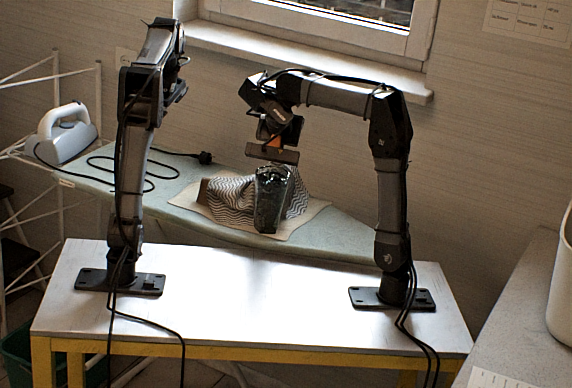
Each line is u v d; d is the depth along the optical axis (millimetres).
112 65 2475
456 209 2077
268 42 2238
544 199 1950
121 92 1590
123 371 2668
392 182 1573
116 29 2414
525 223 1997
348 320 1620
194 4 2375
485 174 2001
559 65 1814
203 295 1648
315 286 1724
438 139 2029
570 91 1824
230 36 2254
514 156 1946
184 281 1689
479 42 1885
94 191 1972
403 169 1557
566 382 1412
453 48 1921
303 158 2253
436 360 1567
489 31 1863
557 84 1832
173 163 2151
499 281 2093
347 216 1970
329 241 1844
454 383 1377
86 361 2437
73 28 2498
